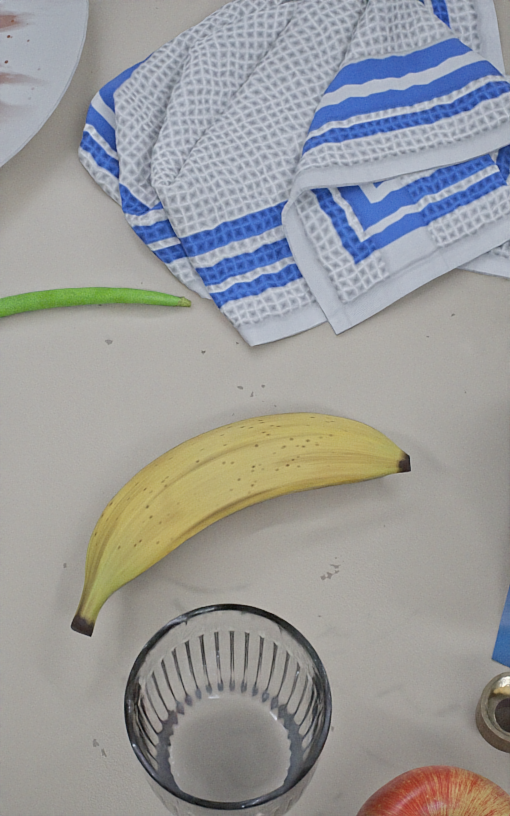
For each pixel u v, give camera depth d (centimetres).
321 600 79.2
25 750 76.3
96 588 76.3
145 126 87.8
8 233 87.3
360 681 77.6
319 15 88.5
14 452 82.2
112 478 81.7
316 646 78.2
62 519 80.8
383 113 86.8
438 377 83.9
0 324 85.1
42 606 79.0
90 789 75.6
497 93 87.6
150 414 83.1
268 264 85.3
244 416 83.0
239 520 80.8
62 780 75.7
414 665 77.9
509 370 84.1
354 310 84.9
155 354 84.4
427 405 83.3
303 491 81.4
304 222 85.0
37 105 88.2
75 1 90.7
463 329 85.0
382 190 85.5
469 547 80.2
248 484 78.3
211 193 84.3
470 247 86.0
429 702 77.2
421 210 85.5
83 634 76.0
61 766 76.0
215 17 91.3
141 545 76.8
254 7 90.6
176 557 80.0
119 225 87.5
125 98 87.7
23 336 84.8
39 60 89.8
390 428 82.8
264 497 78.6
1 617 78.8
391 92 87.3
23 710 77.0
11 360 84.3
